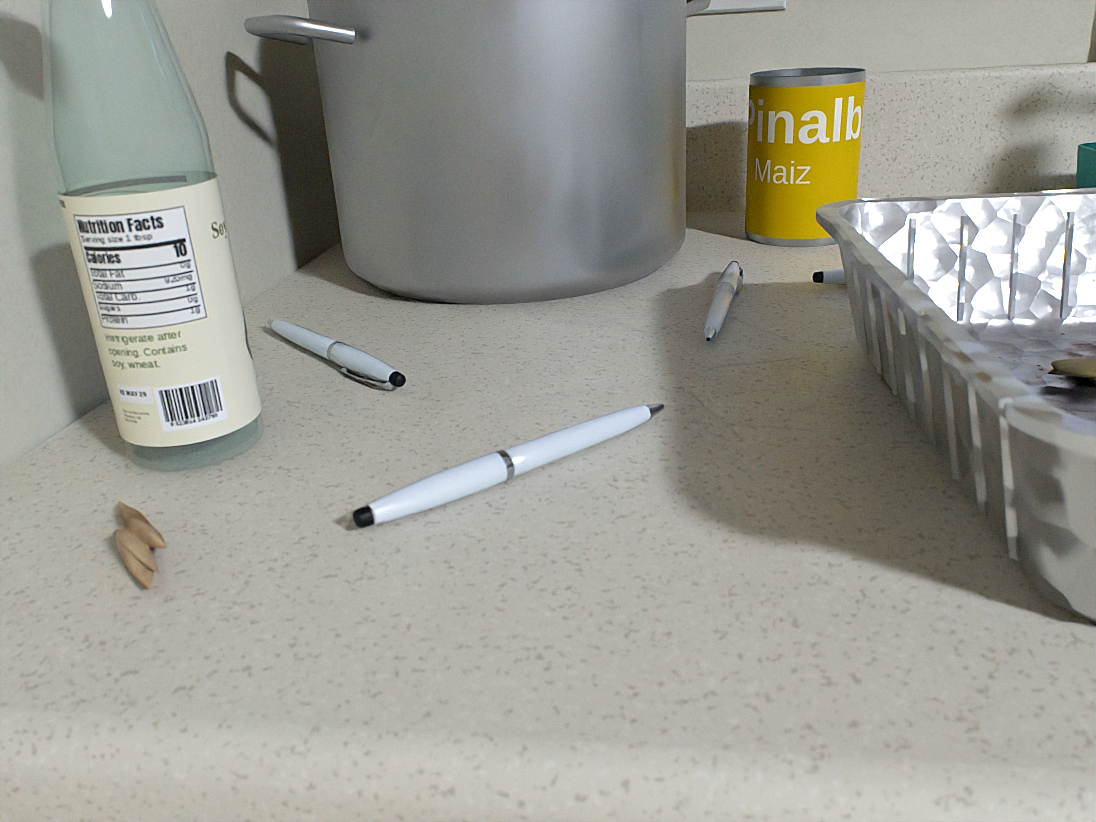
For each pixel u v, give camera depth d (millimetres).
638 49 502
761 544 287
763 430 363
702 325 486
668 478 330
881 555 278
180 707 232
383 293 576
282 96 622
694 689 228
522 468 333
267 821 221
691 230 691
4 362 370
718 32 721
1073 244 434
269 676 241
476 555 290
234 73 556
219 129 539
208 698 234
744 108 721
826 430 360
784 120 599
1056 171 709
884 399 384
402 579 280
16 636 263
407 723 222
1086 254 434
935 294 443
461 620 259
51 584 287
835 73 640
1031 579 251
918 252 440
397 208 522
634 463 343
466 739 216
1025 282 439
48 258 395
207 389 347
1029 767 199
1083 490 216
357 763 215
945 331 266
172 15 489
